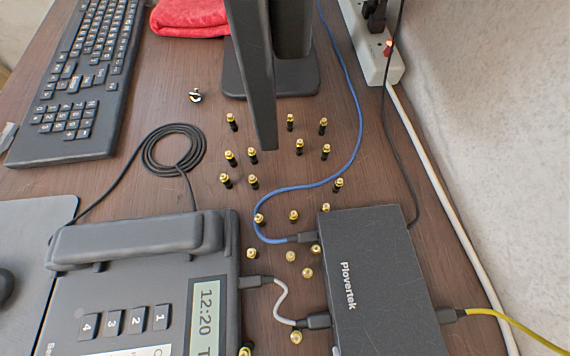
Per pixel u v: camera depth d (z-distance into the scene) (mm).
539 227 207
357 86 380
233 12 102
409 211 287
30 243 263
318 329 213
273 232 275
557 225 193
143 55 410
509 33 216
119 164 313
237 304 221
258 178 306
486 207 259
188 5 427
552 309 203
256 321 235
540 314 214
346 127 343
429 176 305
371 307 213
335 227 246
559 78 182
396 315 211
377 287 221
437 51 310
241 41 114
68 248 201
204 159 318
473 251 259
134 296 218
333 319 215
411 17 357
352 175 309
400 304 215
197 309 213
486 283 246
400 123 347
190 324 208
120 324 206
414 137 327
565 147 182
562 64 179
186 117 349
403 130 342
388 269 228
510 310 243
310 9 172
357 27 396
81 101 337
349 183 303
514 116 219
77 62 377
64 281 223
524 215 219
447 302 244
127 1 451
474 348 227
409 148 328
